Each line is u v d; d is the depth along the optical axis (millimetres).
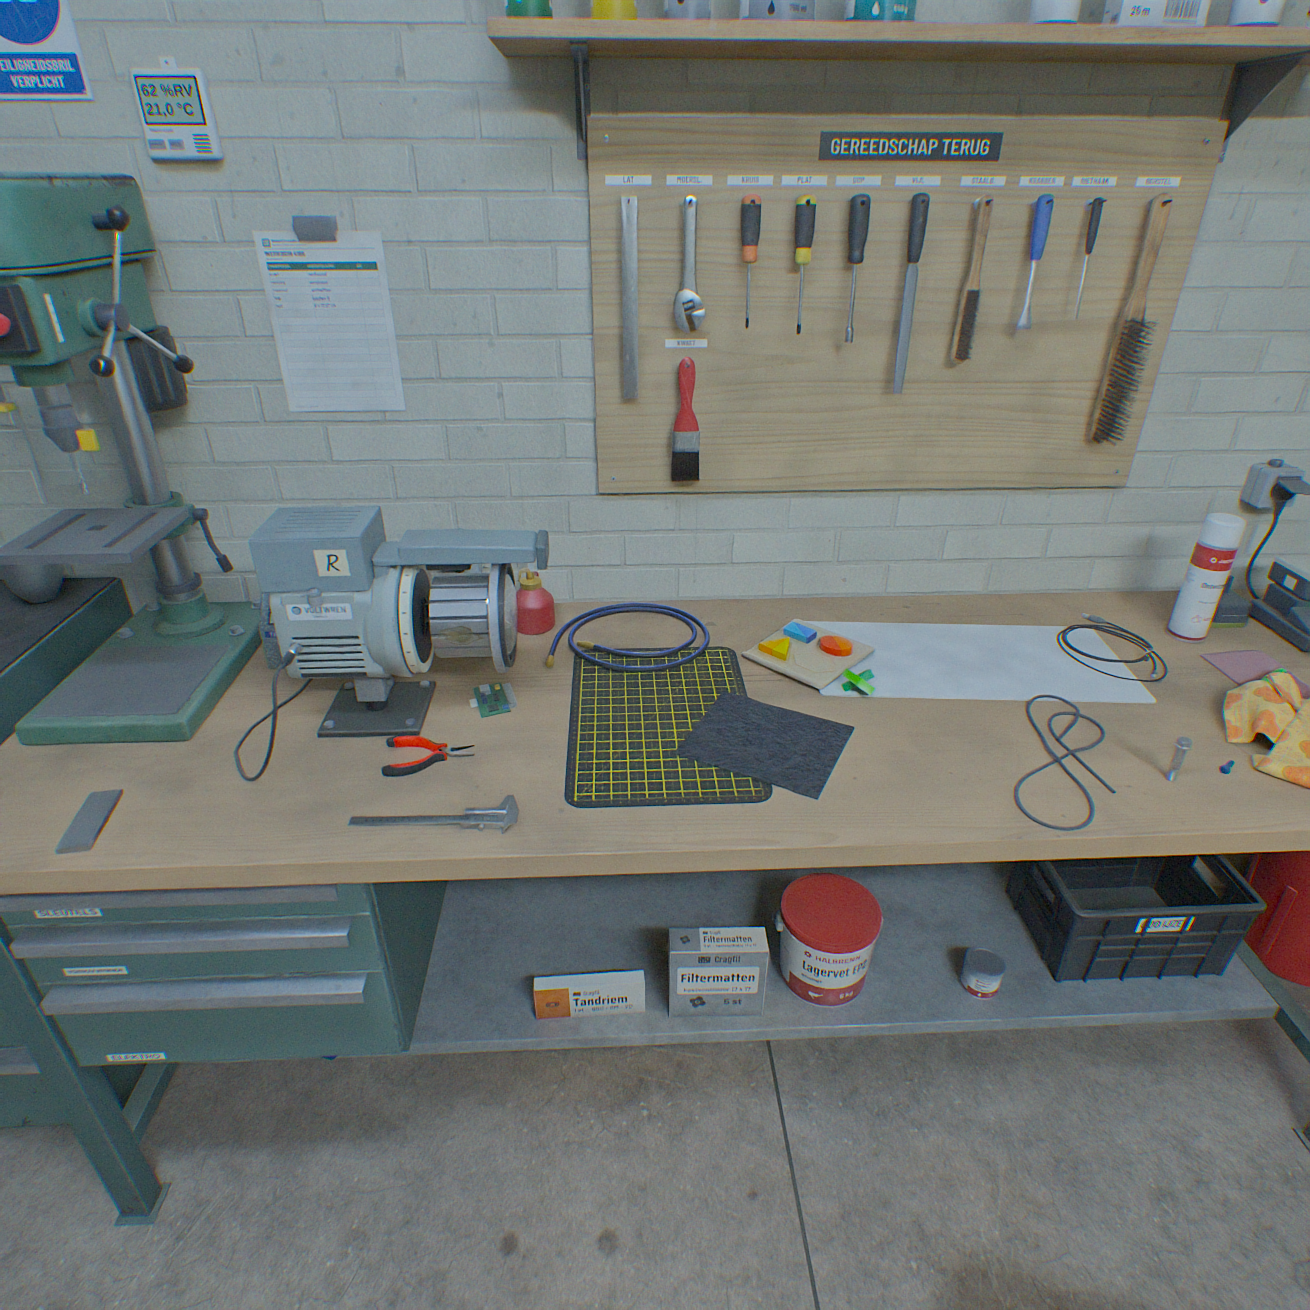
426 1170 1609
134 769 1246
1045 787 1213
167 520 1318
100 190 1193
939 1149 1645
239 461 1572
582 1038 1659
